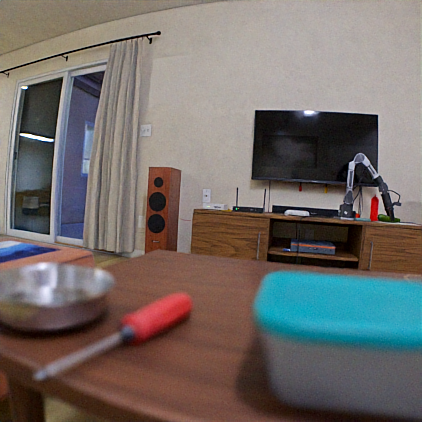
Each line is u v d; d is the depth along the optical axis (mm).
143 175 2607
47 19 2558
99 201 2687
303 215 1821
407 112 1957
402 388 188
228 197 2391
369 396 182
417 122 1937
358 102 2067
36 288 337
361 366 224
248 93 2316
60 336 249
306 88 2180
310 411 170
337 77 2104
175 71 2494
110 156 2567
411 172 1970
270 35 2241
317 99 2160
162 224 2189
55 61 2920
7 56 3189
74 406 183
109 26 2699
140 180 2617
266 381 208
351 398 181
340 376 211
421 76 1905
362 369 219
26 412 267
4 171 3190
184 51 2465
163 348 253
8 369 204
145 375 207
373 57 2009
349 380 204
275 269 606
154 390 189
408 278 543
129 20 2627
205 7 2395
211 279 504
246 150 2337
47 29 2749
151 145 2577
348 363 231
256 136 2199
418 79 1914
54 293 330
